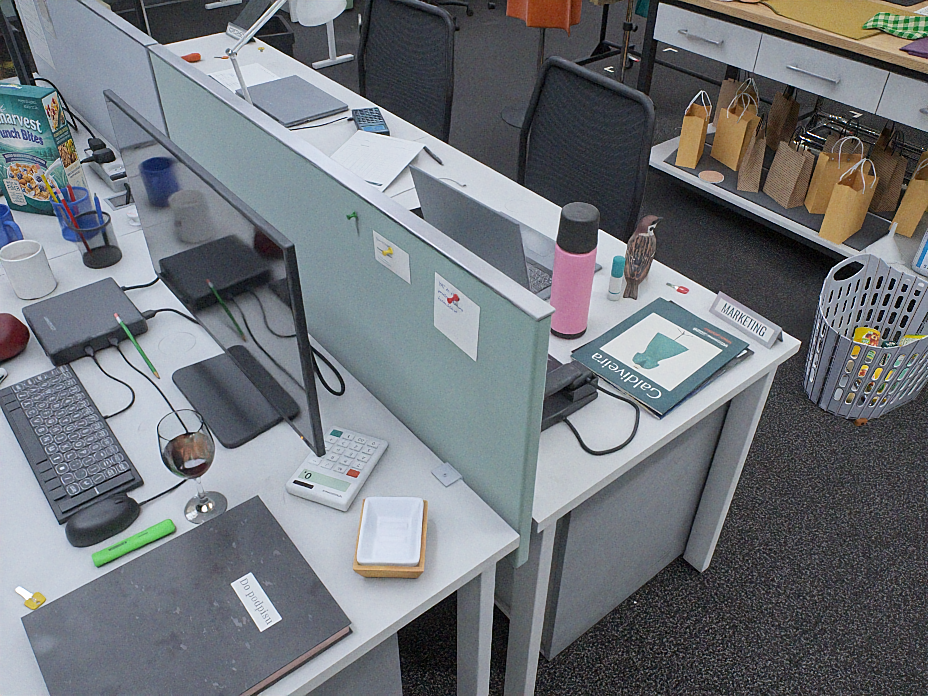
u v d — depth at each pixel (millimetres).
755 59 2731
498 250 1547
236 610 1031
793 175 2920
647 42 3056
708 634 1847
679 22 2911
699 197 3502
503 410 1061
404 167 2040
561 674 1767
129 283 1653
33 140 1735
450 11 5603
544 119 2161
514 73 4664
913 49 2347
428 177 1575
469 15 5511
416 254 1078
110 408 1359
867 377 2278
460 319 1052
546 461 1274
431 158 2123
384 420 1344
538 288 1633
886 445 2329
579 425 1339
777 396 2491
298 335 998
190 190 1112
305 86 2468
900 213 2811
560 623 1690
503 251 1534
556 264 1435
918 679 1765
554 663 1787
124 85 1860
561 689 1740
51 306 1520
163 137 1140
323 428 1327
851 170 2835
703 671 1775
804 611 1896
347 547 1140
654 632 1850
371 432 1321
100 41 1873
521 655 1507
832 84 2553
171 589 1054
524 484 1104
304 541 1148
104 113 2114
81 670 964
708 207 3432
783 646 1825
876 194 2963
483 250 1597
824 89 2581
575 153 2105
